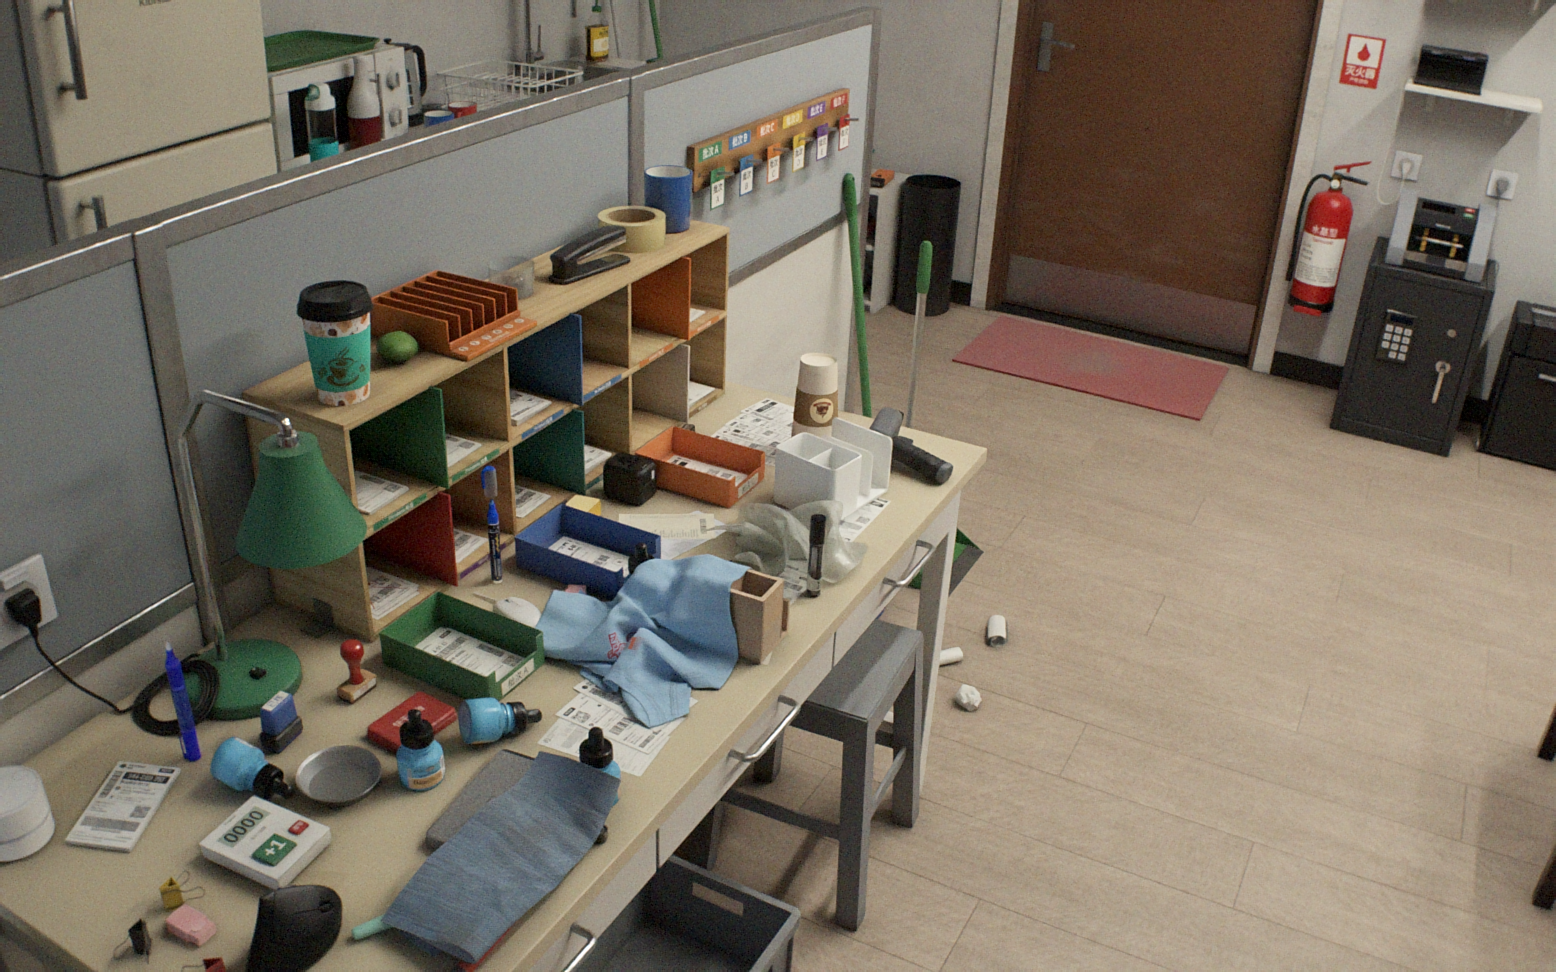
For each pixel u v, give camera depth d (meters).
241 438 1.607
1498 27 3.713
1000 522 3.515
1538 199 3.848
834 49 2.802
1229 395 4.318
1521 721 2.787
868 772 2.118
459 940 1.183
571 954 1.359
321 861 1.308
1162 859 2.406
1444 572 3.352
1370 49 3.920
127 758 1.427
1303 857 2.411
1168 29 4.289
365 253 1.720
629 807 1.404
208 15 2.539
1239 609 3.172
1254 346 4.478
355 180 1.664
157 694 1.532
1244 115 4.282
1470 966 2.163
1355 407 4.049
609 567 1.817
